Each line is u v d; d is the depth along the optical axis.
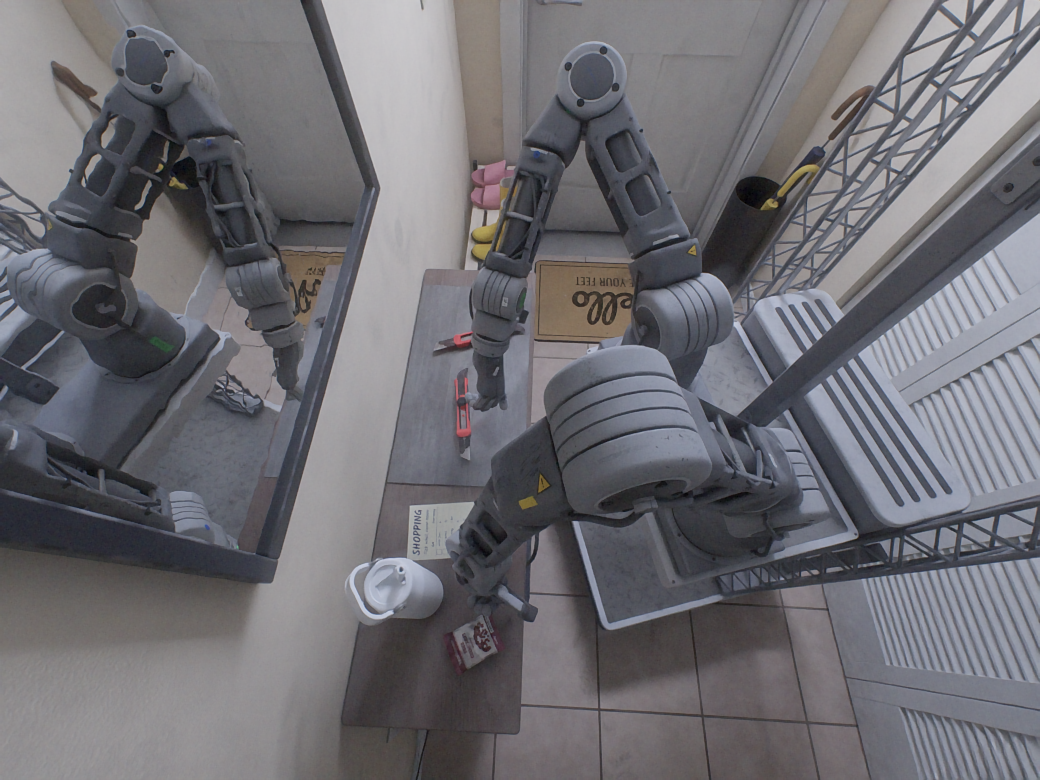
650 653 1.413
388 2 0.765
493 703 0.690
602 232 2.235
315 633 0.588
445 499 0.833
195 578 0.366
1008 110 0.942
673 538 0.702
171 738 0.349
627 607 1.307
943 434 1.092
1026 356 0.916
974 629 1.000
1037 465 0.892
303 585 0.549
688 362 0.754
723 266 1.936
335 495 0.631
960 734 1.024
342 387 0.639
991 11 0.989
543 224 0.709
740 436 0.468
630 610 1.304
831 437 0.755
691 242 0.657
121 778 0.306
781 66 1.485
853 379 0.799
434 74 1.118
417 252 1.023
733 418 0.439
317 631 0.593
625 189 0.652
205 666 0.383
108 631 0.291
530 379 0.950
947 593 1.061
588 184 1.995
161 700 0.337
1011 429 0.948
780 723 1.333
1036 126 0.917
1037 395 0.899
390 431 0.875
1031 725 0.882
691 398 0.354
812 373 0.622
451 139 1.374
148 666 0.324
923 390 1.143
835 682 1.381
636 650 1.417
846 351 0.565
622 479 0.267
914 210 1.157
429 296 1.049
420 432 0.892
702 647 1.421
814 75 1.452
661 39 1.491
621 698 1.359
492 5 1.326
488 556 0.496
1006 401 0.955
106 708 0.292
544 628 1.444
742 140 1.739
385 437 0.846
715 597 1.321
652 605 1.310
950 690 1.044
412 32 0.914
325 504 0.600
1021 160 0.362
